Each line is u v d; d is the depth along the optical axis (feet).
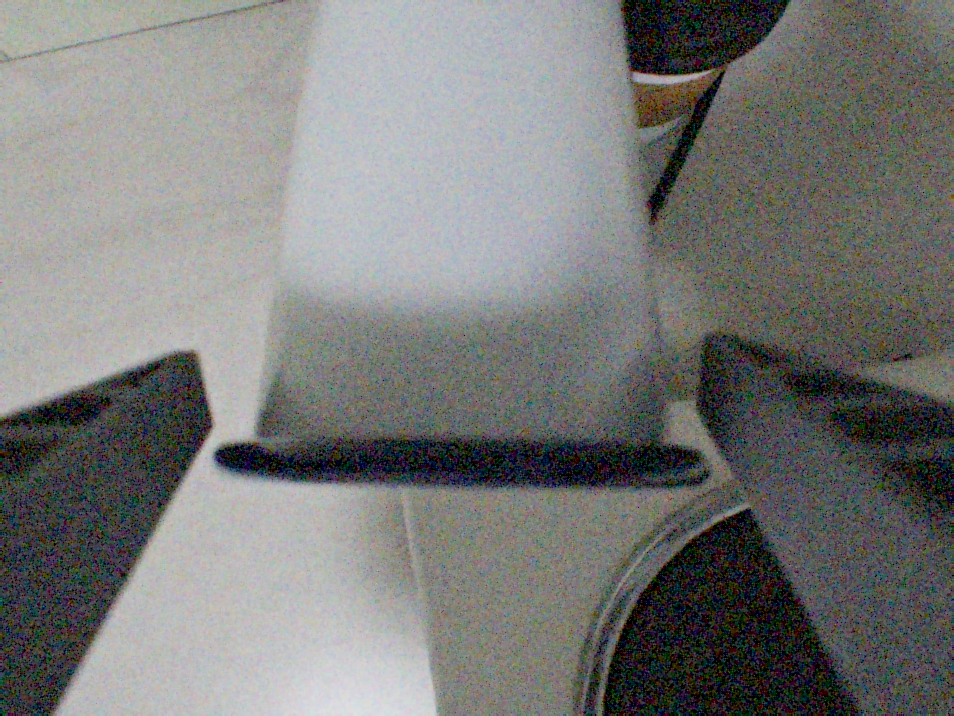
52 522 0.209
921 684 0.171
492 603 0.732
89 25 1.068
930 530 0.168
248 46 1.089
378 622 0.933
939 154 0.998
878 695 0.191
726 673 0.671
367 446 0.249
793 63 1.034
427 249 0.283
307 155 0.333
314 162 0.326
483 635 0.727
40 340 1.026
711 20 0.691
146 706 0.930
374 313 0.281
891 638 0.184
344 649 0.929
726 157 1.015
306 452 0.256
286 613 0.941
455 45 0.308
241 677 0.930
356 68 0.322
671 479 0.279
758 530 0.692
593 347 0.288
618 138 0.335
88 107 1.087
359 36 0.327
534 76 0.310
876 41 1.033
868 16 1.041
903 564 0.178
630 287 0.314
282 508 0.965
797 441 0.238
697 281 0.987
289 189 0.348
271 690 0.925
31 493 0.200
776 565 0.685
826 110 1.019
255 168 1.053
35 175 1.073
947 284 0.966
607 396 0.286
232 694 0.927
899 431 0.244
